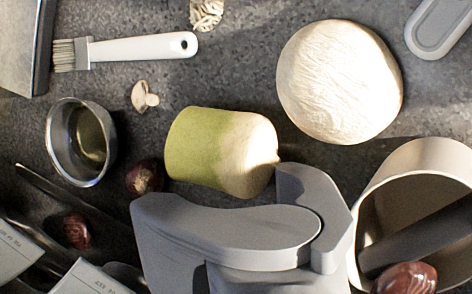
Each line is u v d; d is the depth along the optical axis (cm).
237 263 20.2
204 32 45.0
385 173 31.3
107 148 47.9
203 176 41.3
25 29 51.0
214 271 20.7
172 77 47.8
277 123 44.1
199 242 21.1
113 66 50.8
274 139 40.3
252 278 19.8
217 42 44.7
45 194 61.3
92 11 50.3
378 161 40.8
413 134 38.9
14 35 52.1
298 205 23.3
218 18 44.0
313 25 37.3
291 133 43.8
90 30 51.0
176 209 24.1
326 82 35.8
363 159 41.4
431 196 39.1
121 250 57.2
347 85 35.3
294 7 40.7
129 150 52.5
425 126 38.3
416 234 31.4
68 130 53.9
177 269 23.0
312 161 43.6
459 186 37.7
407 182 39.8
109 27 49.8
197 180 42.4
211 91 46.3
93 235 58.6
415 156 32.1
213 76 45.8
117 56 48.9
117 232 56.7
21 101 59.2
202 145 40.3
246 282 19.5
